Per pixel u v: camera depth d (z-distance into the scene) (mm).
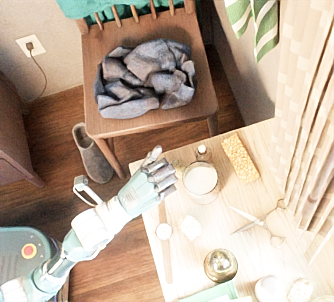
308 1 565
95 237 1066
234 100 2067
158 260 1159
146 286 1853
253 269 1124
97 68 1640
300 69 655
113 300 1852
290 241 1135
